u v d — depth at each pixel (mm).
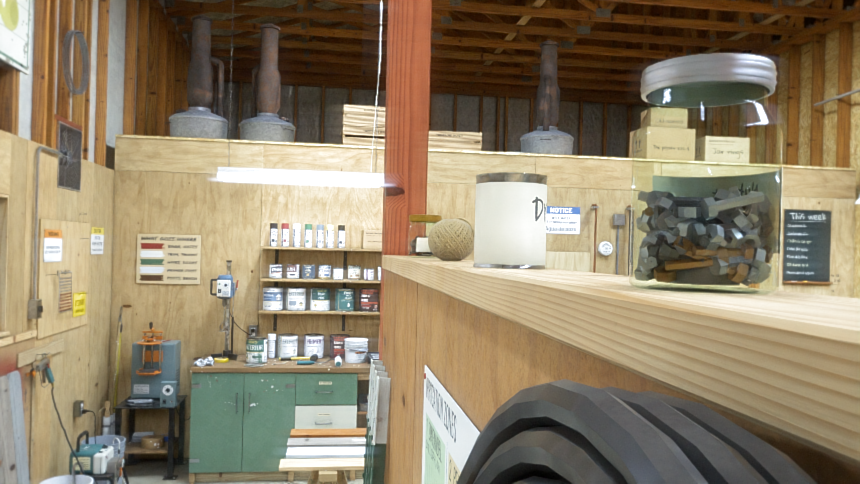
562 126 11374
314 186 6236
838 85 7264
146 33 6973
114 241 6003
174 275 6061
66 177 5181
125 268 6015
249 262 6159
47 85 4682
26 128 4477
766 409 237
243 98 10676
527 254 813
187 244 6076
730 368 259
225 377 5493
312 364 5732
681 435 203
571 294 433
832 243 6937
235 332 6143
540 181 823
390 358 1772
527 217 813
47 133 4683
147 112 7362
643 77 417
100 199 5664
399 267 1526
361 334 6296
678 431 206
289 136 6621
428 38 2069
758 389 242
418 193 2065
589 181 6589
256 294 6168
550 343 495
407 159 2061
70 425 5131
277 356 6033
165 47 7777
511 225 810
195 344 6097
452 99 11123
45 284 4583
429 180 6379
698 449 193
